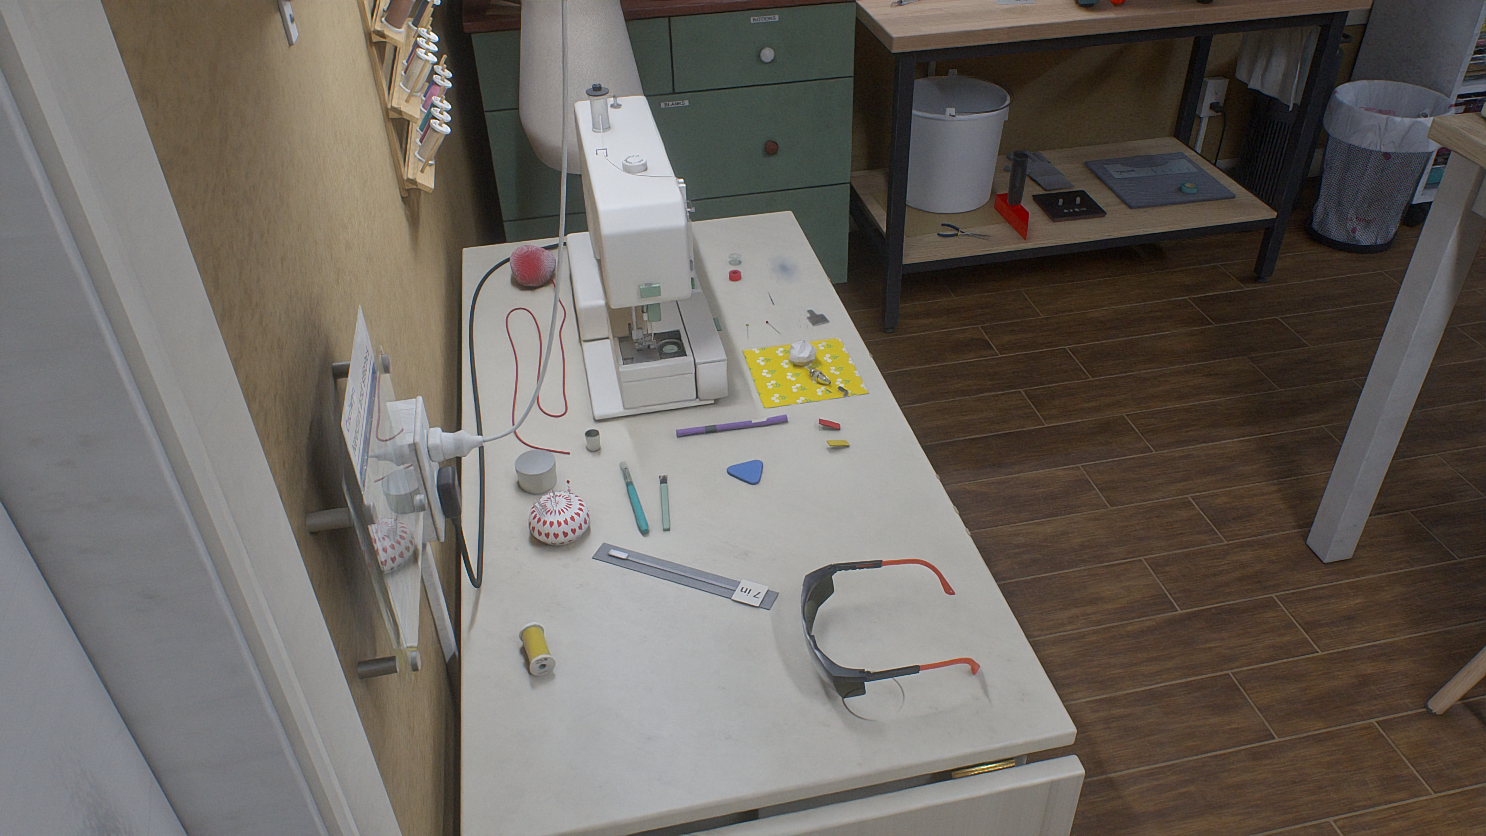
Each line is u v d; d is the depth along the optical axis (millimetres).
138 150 422
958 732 995
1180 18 2542
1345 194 3150
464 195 2265
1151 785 1793
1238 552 2227
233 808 569
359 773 634
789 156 2719
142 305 417
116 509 452
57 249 386
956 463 2476
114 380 419
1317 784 1789
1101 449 2506
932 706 1020
